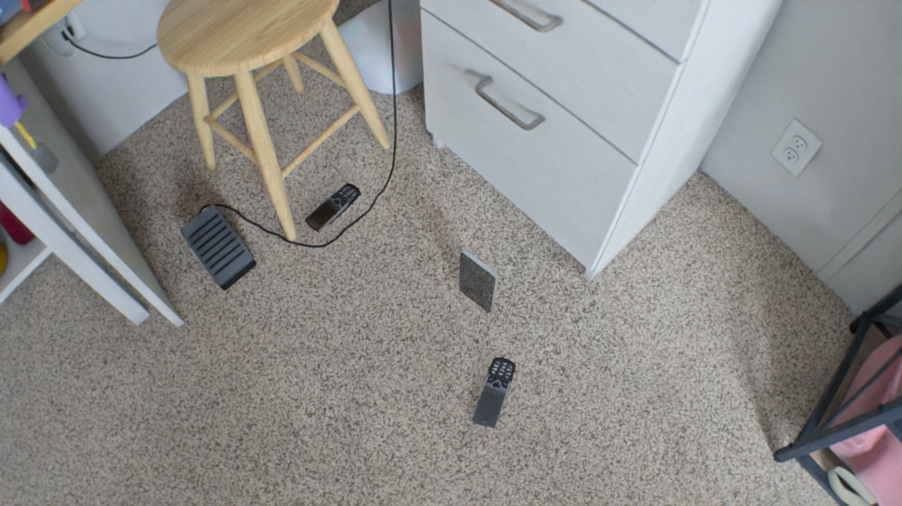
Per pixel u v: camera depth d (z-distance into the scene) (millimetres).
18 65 811
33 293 1086
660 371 1042
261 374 1031
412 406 1011
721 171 1206
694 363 1050
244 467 950
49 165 540
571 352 1054
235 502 917
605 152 795
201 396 1006
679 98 675
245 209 1192
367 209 1188
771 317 1091
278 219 1182
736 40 707
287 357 1044
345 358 1045
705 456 961
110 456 936
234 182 1217
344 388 1020
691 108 767
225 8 841
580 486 948
